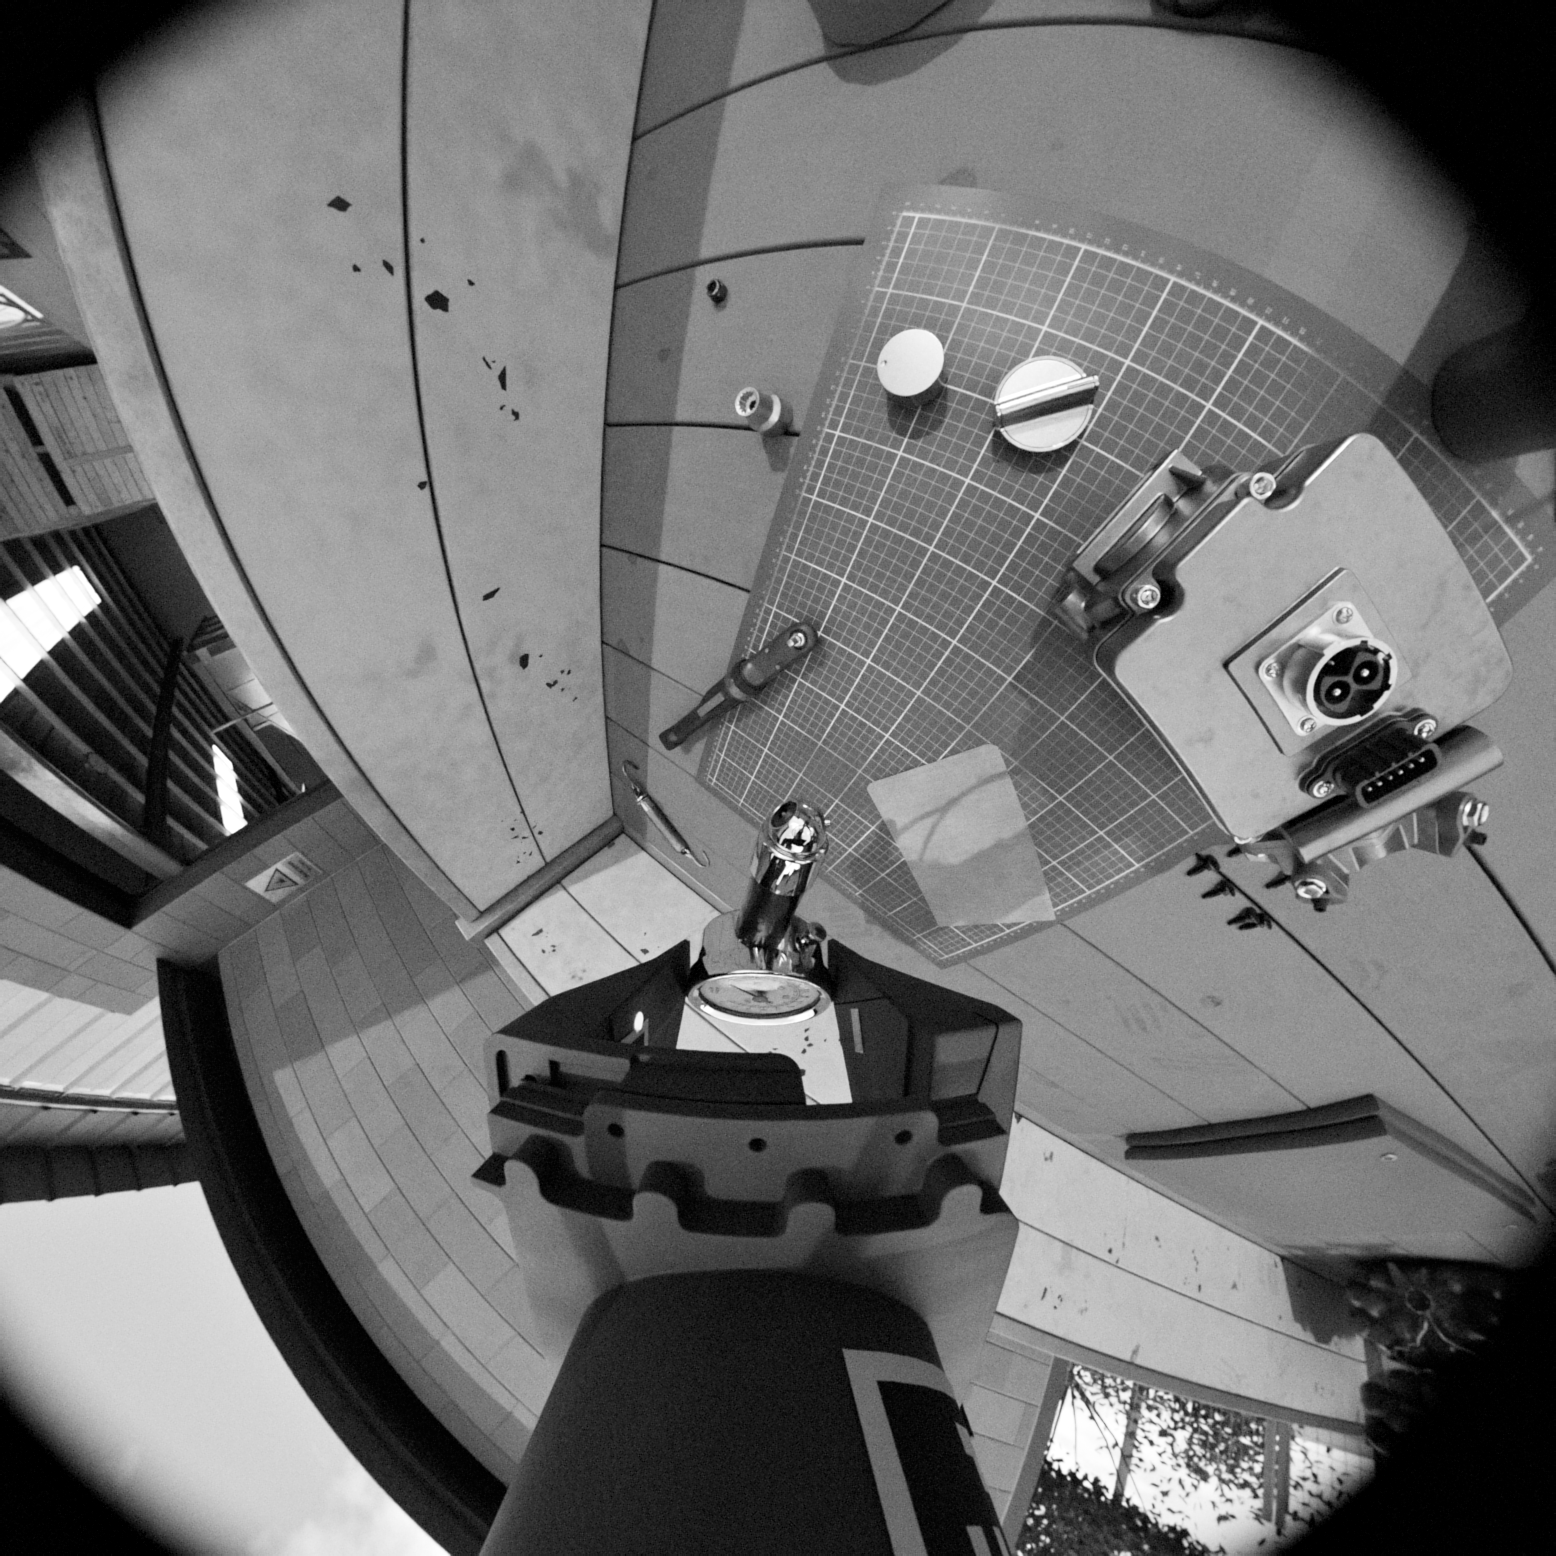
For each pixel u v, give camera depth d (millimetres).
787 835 80
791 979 98
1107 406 90
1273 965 126
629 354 214
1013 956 313
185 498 73
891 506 193
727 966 102
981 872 292
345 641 208
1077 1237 265
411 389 139
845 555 231
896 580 220
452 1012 1342
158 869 765
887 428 164
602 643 473
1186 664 69
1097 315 66
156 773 2613
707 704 353
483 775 415
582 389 228
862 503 203
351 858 1673
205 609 5550
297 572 152
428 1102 1034
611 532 352
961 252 78
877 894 396
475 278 111
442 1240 672
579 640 430
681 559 321
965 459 151
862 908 426
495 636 330
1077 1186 331
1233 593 51
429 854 395
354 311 81
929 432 153
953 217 66
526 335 163
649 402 237
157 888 760
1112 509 117
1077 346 81
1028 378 100
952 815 286
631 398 242
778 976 97
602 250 141
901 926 398
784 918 97
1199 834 152
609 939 604
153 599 4068
